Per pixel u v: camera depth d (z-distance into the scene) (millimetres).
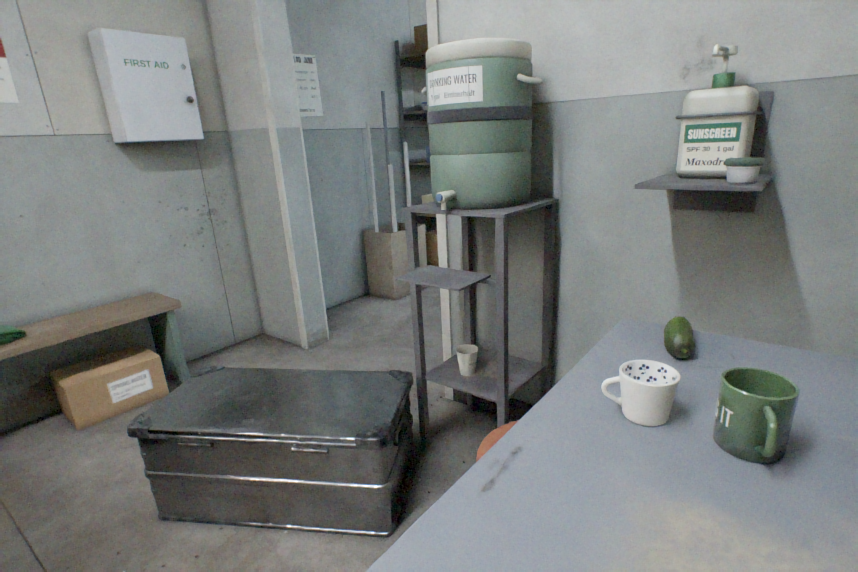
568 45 1450
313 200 3196
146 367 2235
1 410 2069
